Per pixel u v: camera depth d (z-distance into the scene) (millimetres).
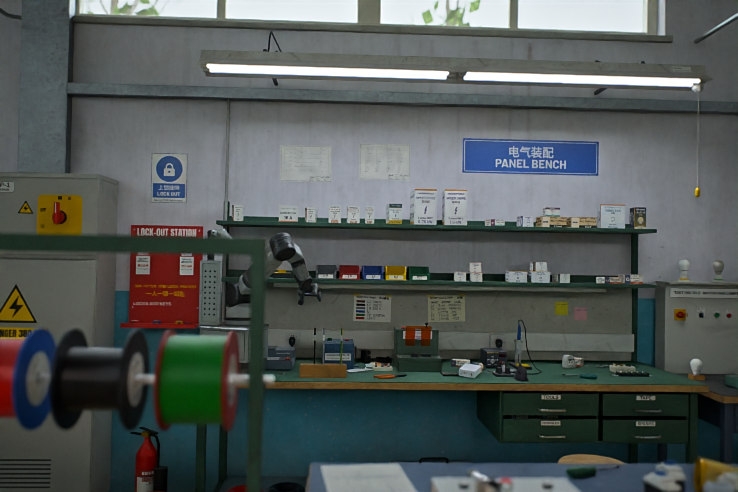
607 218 3793
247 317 3198
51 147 3800
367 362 3684
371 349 3873
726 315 3868
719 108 3990
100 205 3591
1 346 1535
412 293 3891
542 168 4003
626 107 3964
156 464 3636
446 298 3899
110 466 3831
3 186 3532
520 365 3265
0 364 1501
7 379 1489
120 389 1474
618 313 3945
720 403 3298
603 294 3944
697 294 3868
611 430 3212
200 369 1505
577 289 3734
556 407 3201
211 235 3207
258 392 1542
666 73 3368
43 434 3513
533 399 3197
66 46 3816
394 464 1869
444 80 3451
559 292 3931
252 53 3284
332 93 3883
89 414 3526
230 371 1567
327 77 3426
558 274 3770
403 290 3889
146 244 1542
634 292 3942
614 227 3791
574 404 3206
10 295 3520
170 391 1494
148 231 3864
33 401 1553
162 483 3575
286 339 3771
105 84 3823
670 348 3854
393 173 3960
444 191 3695
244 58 3282
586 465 1894
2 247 1527
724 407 3262
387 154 3961
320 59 3299
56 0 3818
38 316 3524
